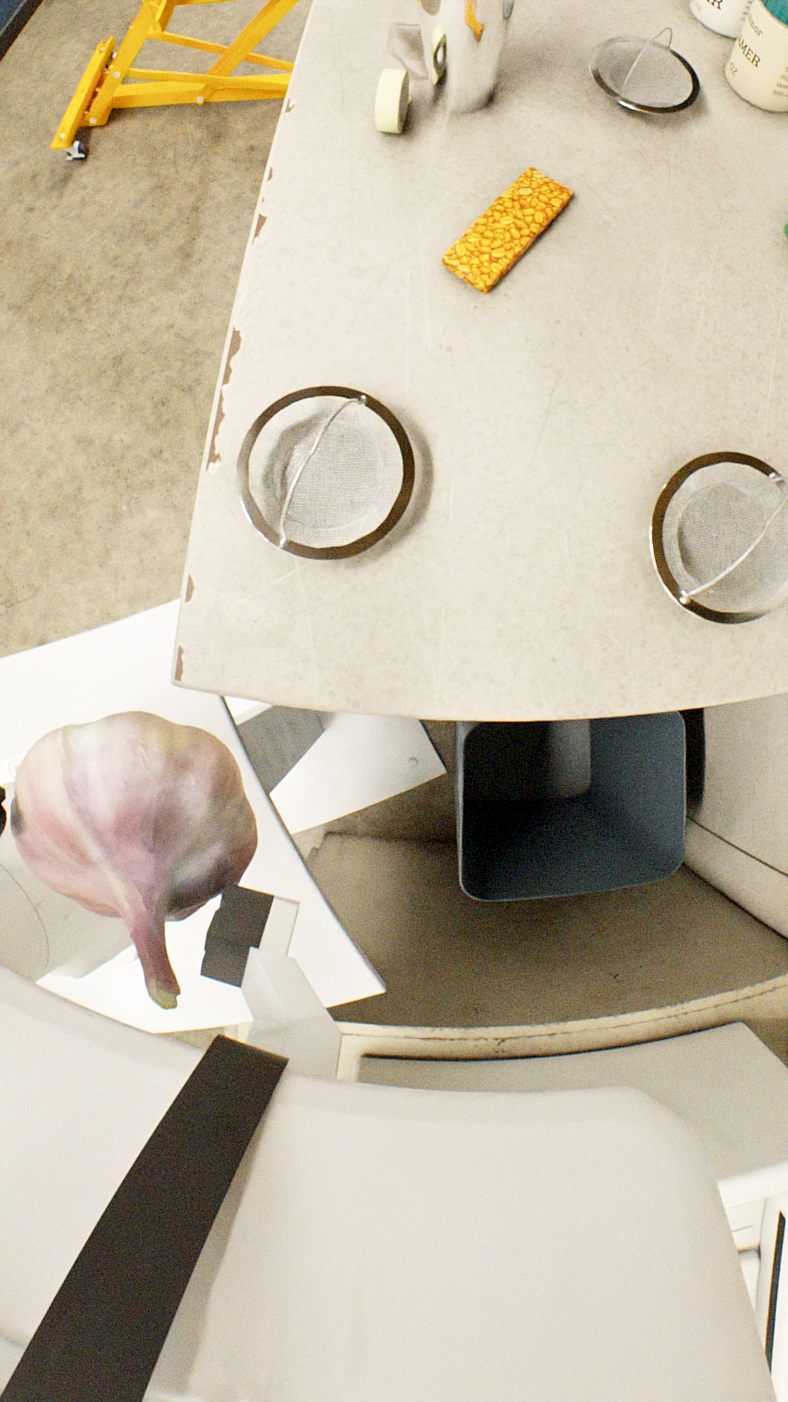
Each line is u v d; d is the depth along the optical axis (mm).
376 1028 276
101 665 355
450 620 336
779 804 490
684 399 411
